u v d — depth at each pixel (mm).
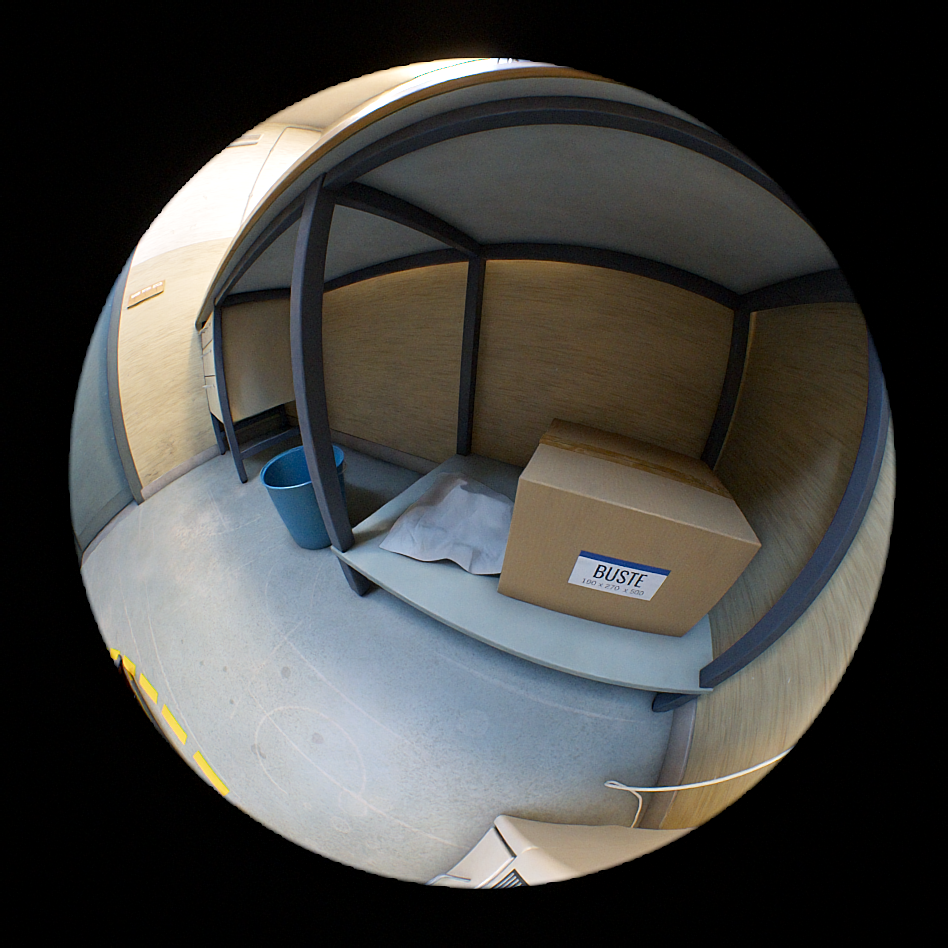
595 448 420
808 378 163
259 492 843
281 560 592
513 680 416
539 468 338
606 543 304
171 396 640
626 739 261
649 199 171
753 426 390
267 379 888
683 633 313
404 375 938
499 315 695
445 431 965
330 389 1175
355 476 1033
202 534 560
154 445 583
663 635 333
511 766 246
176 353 578
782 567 203
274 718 220
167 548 423
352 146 92
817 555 97
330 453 387
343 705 312
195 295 522
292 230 282
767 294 189
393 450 1117
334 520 430
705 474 381
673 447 628
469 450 904
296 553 629
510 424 840
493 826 109
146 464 535
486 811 152
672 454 448
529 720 335
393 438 1103
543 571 366
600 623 374
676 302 454
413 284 753
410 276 742
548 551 346
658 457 422
